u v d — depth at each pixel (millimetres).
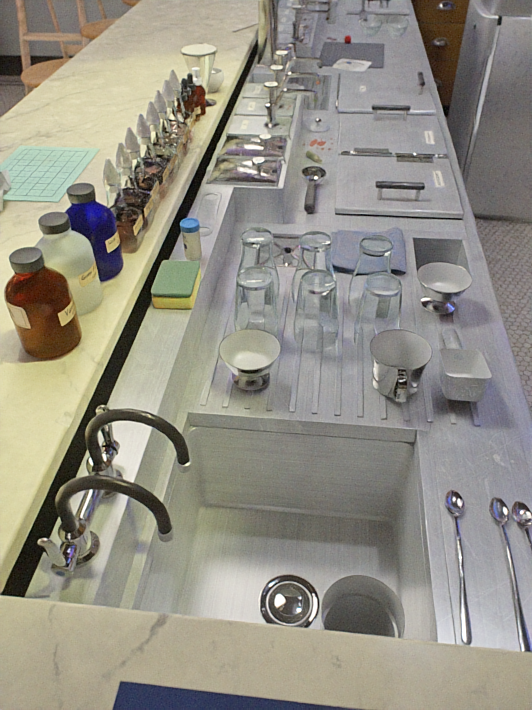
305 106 2085
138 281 920
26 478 638
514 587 689
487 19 2391
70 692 480
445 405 915
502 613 675
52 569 597
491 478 813
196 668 492
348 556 981
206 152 2831
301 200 1414
